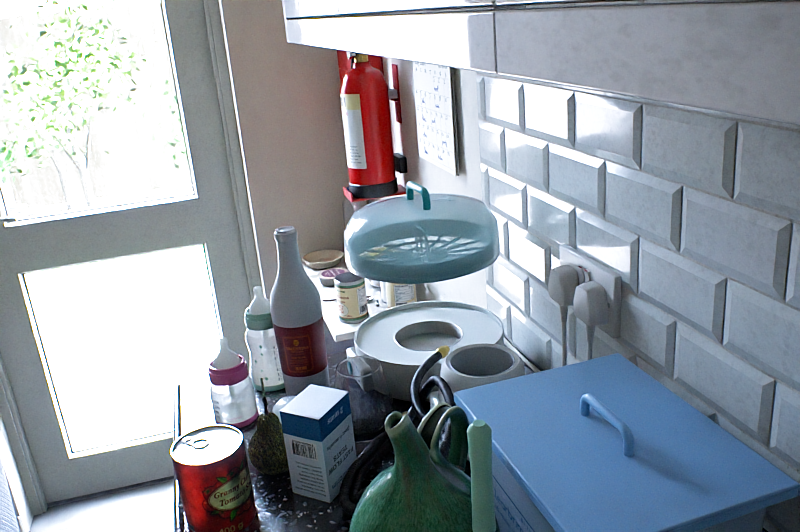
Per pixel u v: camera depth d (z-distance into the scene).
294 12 1.048
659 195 0.799
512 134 1.151
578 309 0.955
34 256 2.200
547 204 1.071
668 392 0.784
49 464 2.411
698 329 0.776
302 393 0.952
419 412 0.999
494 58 0.405
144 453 2.495
